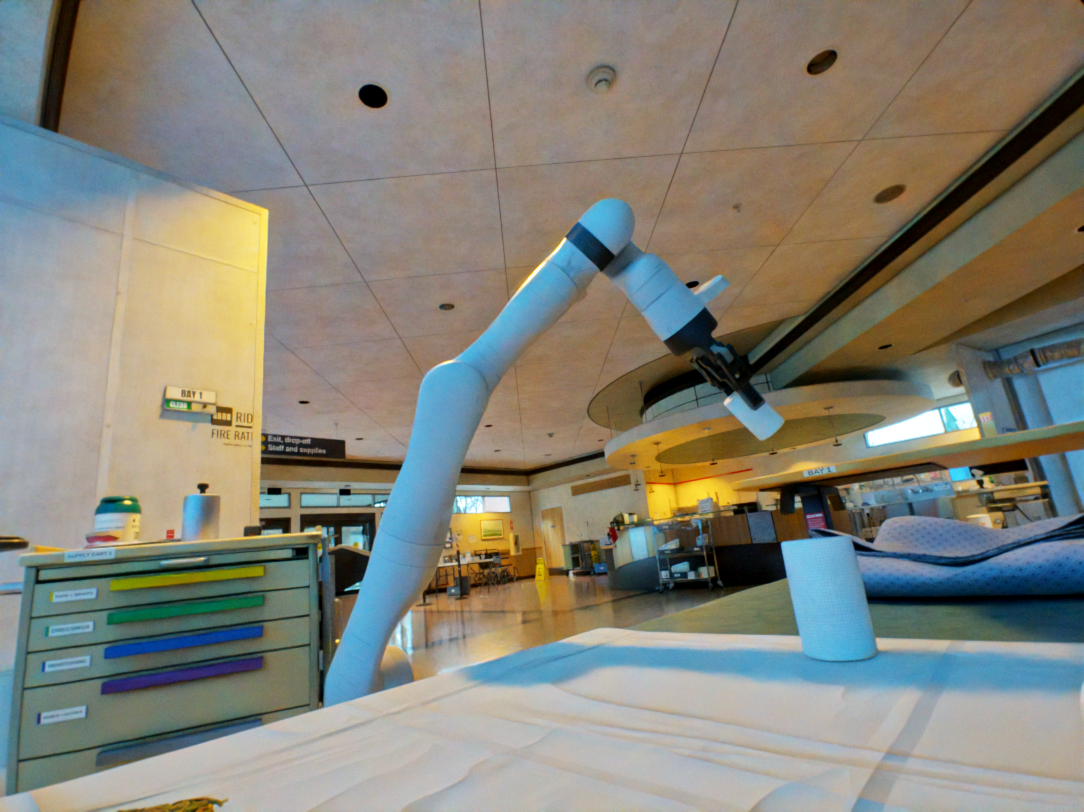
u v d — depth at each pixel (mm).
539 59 2751
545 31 2603
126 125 2858
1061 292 5581
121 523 1572
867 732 209
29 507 1857
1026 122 3536
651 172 3703
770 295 5882
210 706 1296
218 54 2532
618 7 2523
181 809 164
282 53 2565
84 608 1244
